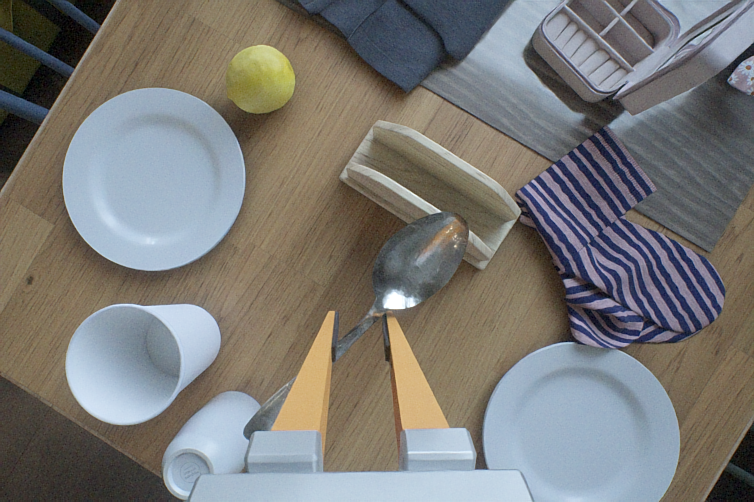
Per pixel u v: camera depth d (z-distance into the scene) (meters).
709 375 0.412
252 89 0.377
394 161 0.414
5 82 1.107
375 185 0.366
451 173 0.364
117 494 1.177
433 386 0.420
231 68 0.379
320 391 0.153
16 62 1.107
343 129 0.428
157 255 0.415
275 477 0.112
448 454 0.122
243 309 0.428
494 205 0.376
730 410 0.411
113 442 0.430
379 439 0.421
